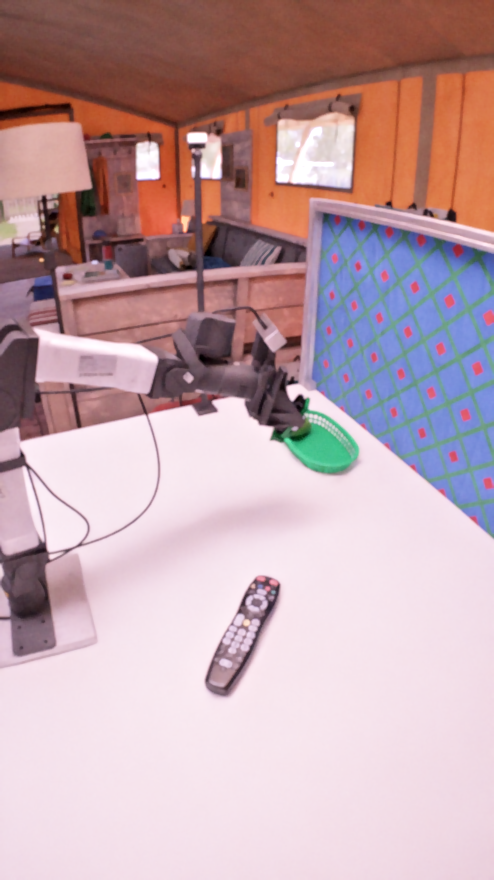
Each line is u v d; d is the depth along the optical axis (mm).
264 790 478
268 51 2435
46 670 613
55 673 610
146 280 2110
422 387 968
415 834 414
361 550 839
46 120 5007
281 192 3674
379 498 968
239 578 785
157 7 2080
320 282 1246
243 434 1186
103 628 687
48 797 451
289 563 815
